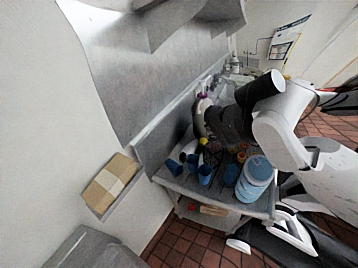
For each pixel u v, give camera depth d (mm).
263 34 2492
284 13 2241
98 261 438
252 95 184
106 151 491
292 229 782
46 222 312
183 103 875
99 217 373
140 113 608
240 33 2725
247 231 876
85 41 293
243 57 3141
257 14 2366
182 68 826
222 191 622
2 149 228
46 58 242
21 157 245
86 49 304
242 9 663
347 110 536
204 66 1146
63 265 338
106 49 365
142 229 849
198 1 315
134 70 510
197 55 974
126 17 373
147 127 652
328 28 2195
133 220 731
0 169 233
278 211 605
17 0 220
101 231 502
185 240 1093
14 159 240
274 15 2289
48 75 249
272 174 418
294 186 588
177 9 355
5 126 223
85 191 395
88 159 423
